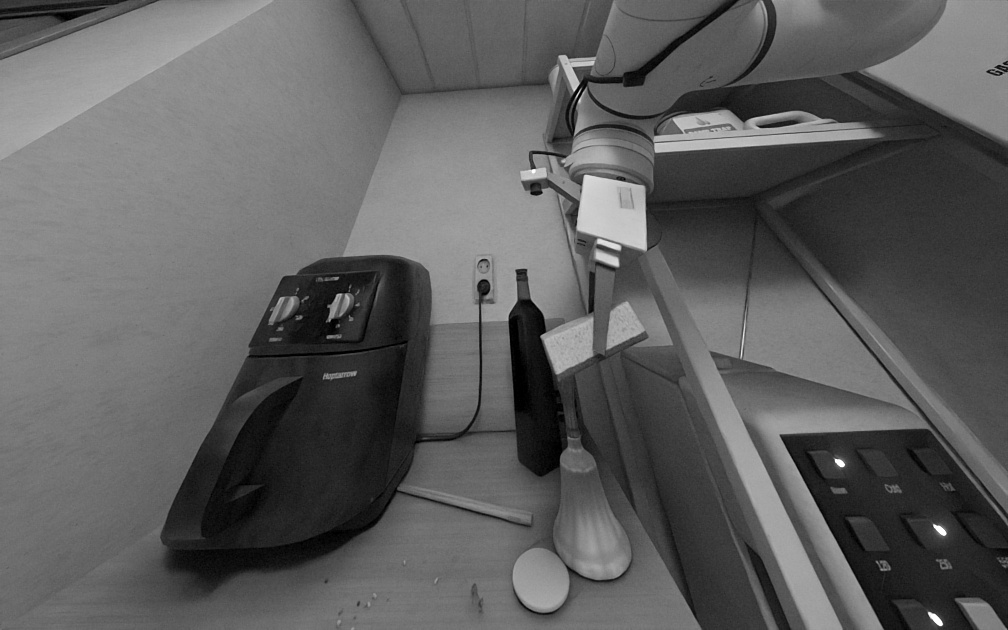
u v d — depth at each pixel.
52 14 0.603
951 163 0.416
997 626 0.147
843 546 0.168
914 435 0.197
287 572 0.220
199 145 0.377
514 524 0.254
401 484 0.311
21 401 0.228
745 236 0.651
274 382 0.273
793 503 0.187
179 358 0.337
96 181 0.279
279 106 0.519
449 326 0.538
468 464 0.350
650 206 0.696
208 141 0.389
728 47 0.177
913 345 0.469
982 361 0.401
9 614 0.216
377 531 0.255
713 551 0.271
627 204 0.190
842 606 0.161
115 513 0.276
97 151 0.281
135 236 0.305
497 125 1.004
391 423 0.299
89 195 0.273
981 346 0.401
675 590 0.192
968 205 0.403
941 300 0.435
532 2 0.847
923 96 0.327
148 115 0.324
